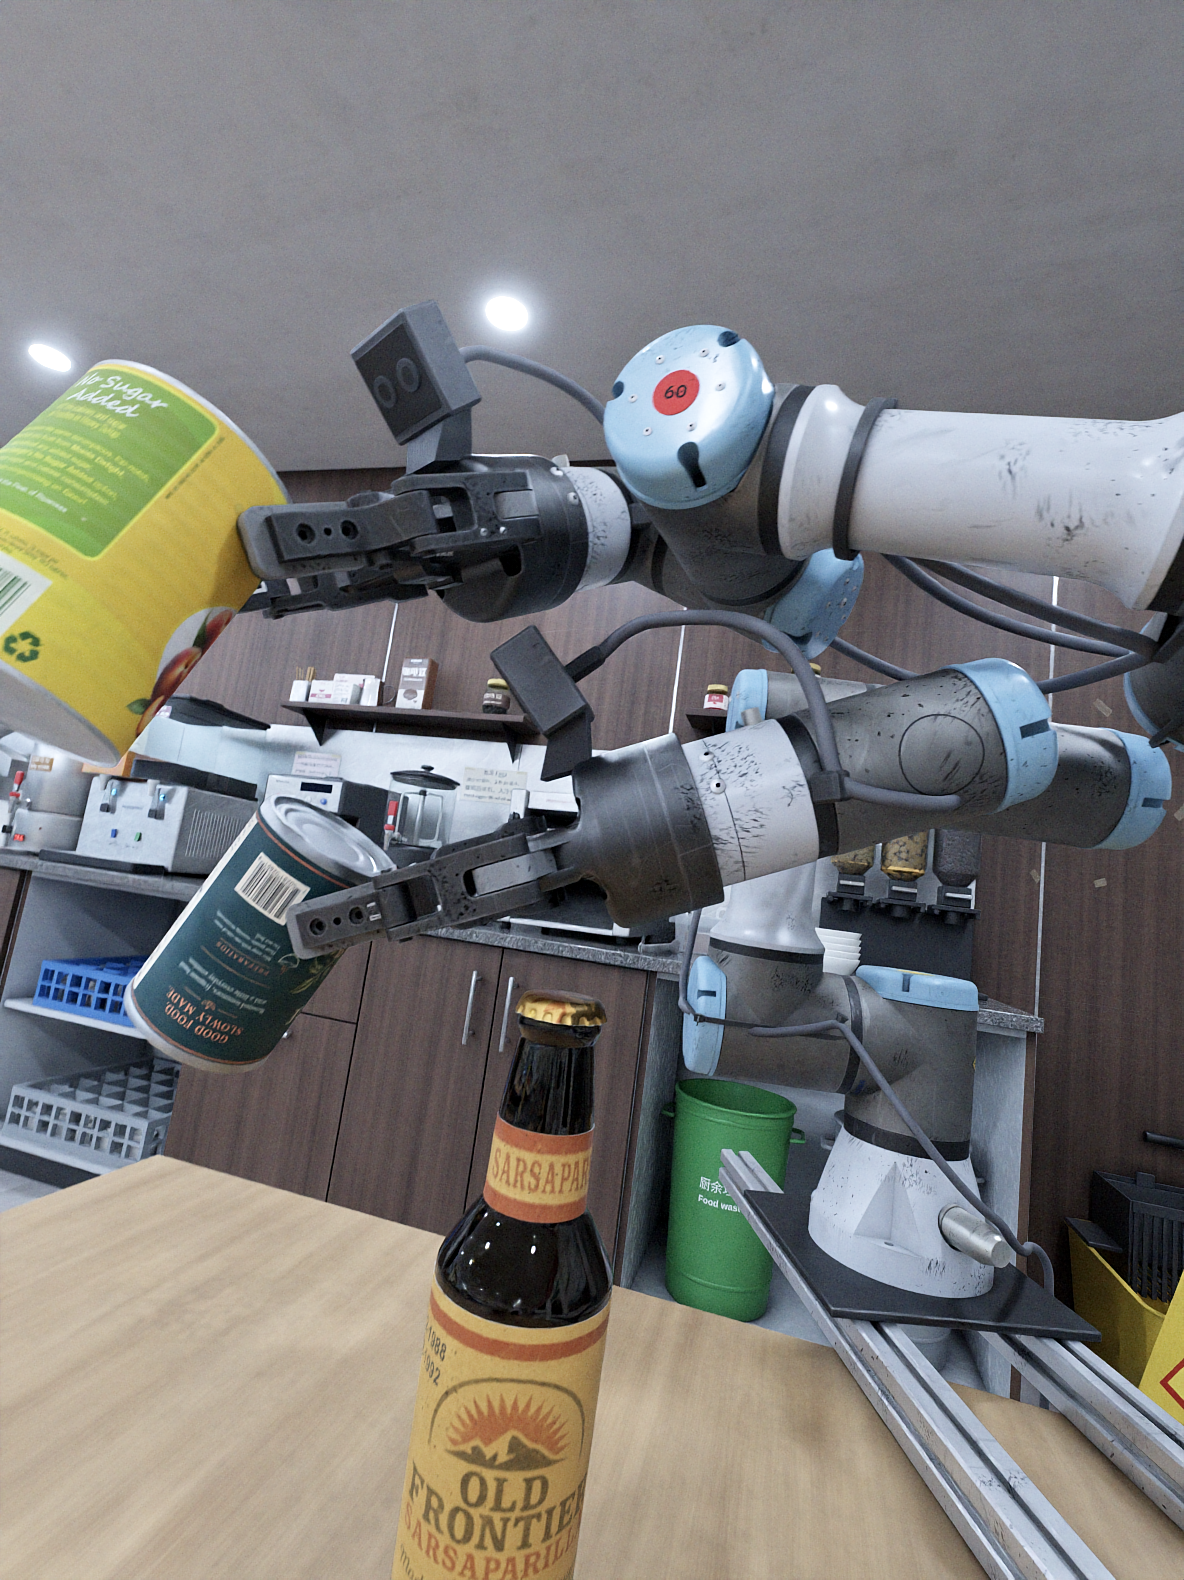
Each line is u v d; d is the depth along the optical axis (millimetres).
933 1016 533
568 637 2559
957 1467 345
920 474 246
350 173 1681
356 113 1545
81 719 201
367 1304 455
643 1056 1667
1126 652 360
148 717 229
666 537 319
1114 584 237
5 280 2164
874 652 2280
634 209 1675
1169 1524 363
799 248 1716
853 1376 445
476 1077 1739
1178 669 280
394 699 2698
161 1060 2579
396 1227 557
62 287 2161
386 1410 368
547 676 299
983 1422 422
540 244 1799
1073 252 1635
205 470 222
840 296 1831
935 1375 409
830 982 560
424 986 1813
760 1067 539
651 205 1660
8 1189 2032
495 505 271
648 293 1900
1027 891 2056
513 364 362
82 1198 537
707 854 278
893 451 250
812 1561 314
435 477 249
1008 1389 1395
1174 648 253
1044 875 2052
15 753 2768
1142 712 329
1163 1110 1889
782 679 577
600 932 1870
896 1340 439
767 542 285
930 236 1643
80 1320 404
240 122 1598
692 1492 343
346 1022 1852
